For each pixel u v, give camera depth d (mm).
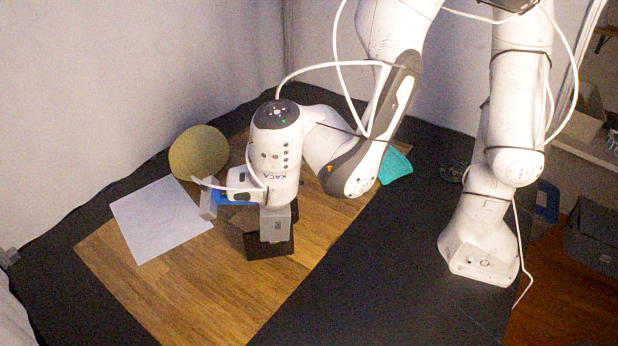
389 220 907
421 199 968
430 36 1125
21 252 793
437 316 685
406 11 436
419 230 877
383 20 448
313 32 1399
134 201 960
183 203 954
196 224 893
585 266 1679
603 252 1579
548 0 420
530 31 447
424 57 1181
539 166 513
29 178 771
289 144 529
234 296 730
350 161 512
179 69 1086
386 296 730
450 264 777
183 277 764
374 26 458
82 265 777
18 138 715
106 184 1018
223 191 655
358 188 538
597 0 712
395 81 461
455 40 1070
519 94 510
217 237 860
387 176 1006
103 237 850
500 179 558
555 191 1904
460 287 738
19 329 539
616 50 1389
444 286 743
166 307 701
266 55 1426
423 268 784
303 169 1071
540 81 491
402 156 1067
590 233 1603
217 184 681
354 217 913
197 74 1170
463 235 739
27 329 595
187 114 1190
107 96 898
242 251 827
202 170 1010
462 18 1014
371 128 491
